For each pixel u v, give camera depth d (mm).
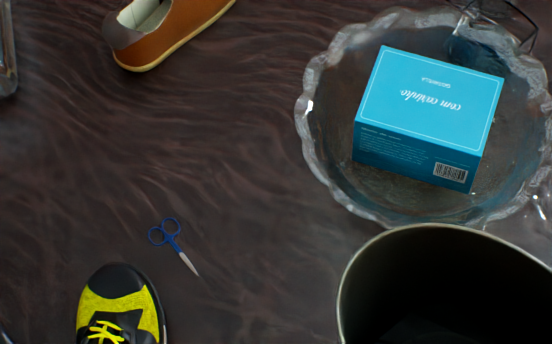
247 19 1392
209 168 1291
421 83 1128
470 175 1130
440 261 981
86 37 1389
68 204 1275
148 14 1380
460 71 1133
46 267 1238
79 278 1230
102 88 1351
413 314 1080
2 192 1287
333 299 1206
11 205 1278
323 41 1371
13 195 1284
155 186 1282
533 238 1231
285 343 1184
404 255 965
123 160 1301
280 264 1228
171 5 1313
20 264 1241
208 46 1374
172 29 1334
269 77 1348
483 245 930
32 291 1225
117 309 1133
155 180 1286
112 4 1412
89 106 1339
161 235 1251
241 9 1400
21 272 1237
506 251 919
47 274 1234
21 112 1339
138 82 1353
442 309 1064
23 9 1414
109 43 1295
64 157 1306
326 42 1370
